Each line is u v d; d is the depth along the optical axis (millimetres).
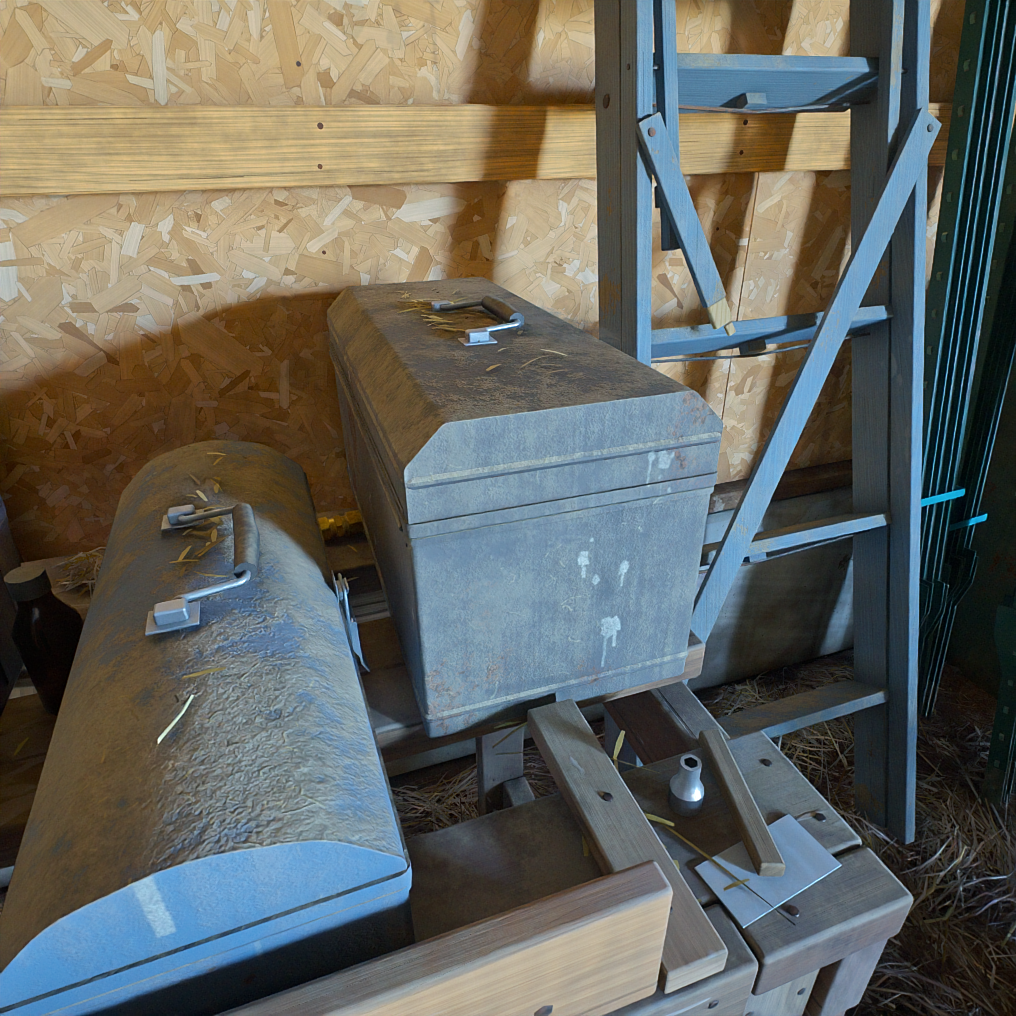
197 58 765
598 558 473
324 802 293
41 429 882
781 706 1107
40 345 839
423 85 850
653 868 317
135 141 750
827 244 1151
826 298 1201
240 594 415
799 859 413
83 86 744
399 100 849
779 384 1254
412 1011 280
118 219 808
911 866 1134
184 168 775
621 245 804
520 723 560
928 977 996
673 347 872
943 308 1020
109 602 434
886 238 859
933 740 1384
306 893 285
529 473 424
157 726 318
